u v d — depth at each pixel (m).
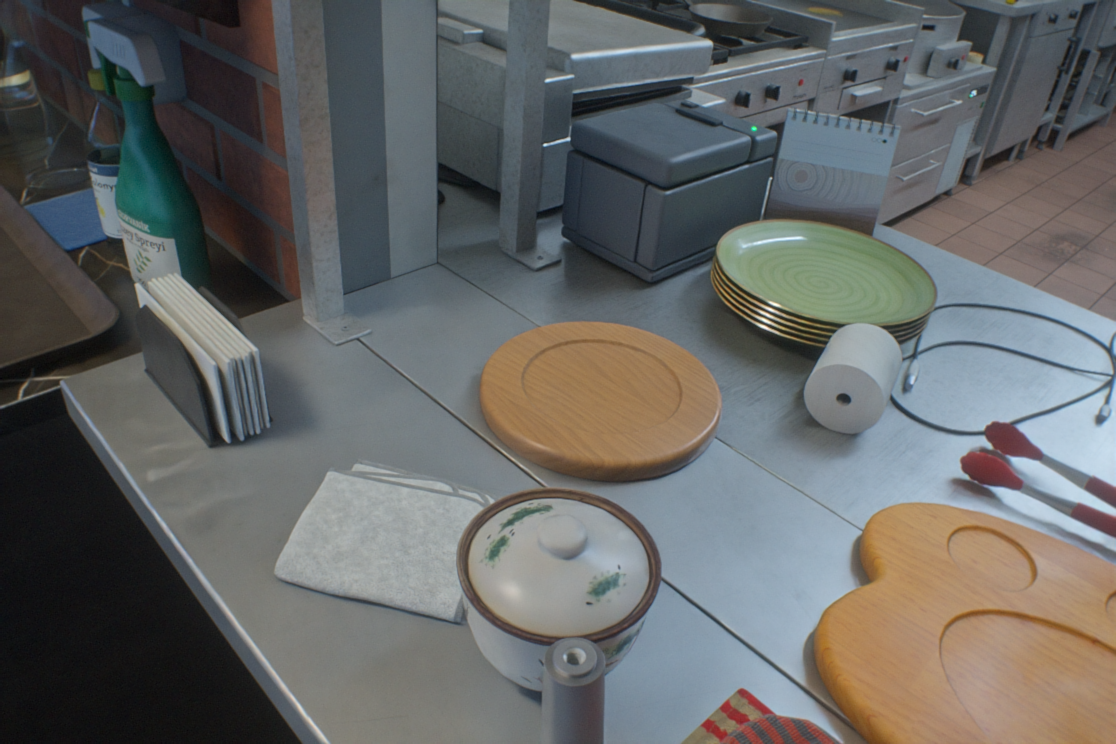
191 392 0.630
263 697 1.119
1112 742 0.466
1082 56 4.511
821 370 0.700
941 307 0.921
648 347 0.772
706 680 0.504
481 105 1.003
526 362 0.737
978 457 0.666
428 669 0.496
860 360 0.692
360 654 0.501
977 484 0.676
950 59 3.066
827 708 0.494
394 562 0.552
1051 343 0.879
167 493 0.598
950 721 0.468
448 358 0.768
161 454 0.631
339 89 0.737
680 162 0.838
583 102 1.061
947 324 0.894
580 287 0.897
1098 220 3.714
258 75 0.742
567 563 0.449
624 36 1.073
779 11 2.449
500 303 0.856
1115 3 4.090
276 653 0.496
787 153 0.991
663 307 0.875
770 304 0.796
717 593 0.562
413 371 0.747
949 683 0.490
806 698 0.498
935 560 0.574
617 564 0.459
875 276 0.896
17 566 0.770
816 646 0.519
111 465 0.639
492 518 0.494
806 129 0.976
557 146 0.982
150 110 0.750
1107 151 4.627
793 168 0.995
